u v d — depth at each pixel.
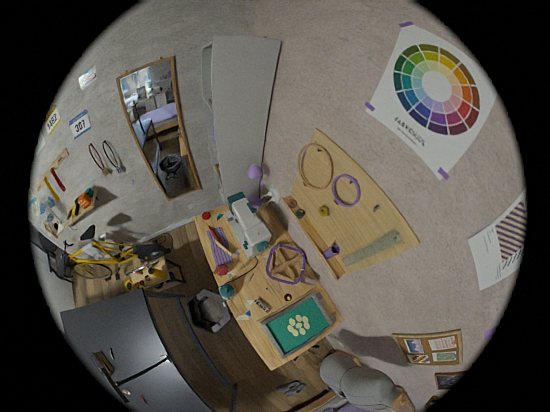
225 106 0.598
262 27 0.416
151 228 1.438
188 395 0.274
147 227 1.380
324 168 0.572
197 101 0.777
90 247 0.579
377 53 0.189
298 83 0.496
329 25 0.215
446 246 0.228
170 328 1.025
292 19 0.279
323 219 0.696
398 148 0.303
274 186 1.080
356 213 0.508
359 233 0.523
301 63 0.420
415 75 0.148
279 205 1.129
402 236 0.356
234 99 0.590
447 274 0.220
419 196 0.291
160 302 1.160
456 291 0.175
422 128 0.215
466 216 0.161
